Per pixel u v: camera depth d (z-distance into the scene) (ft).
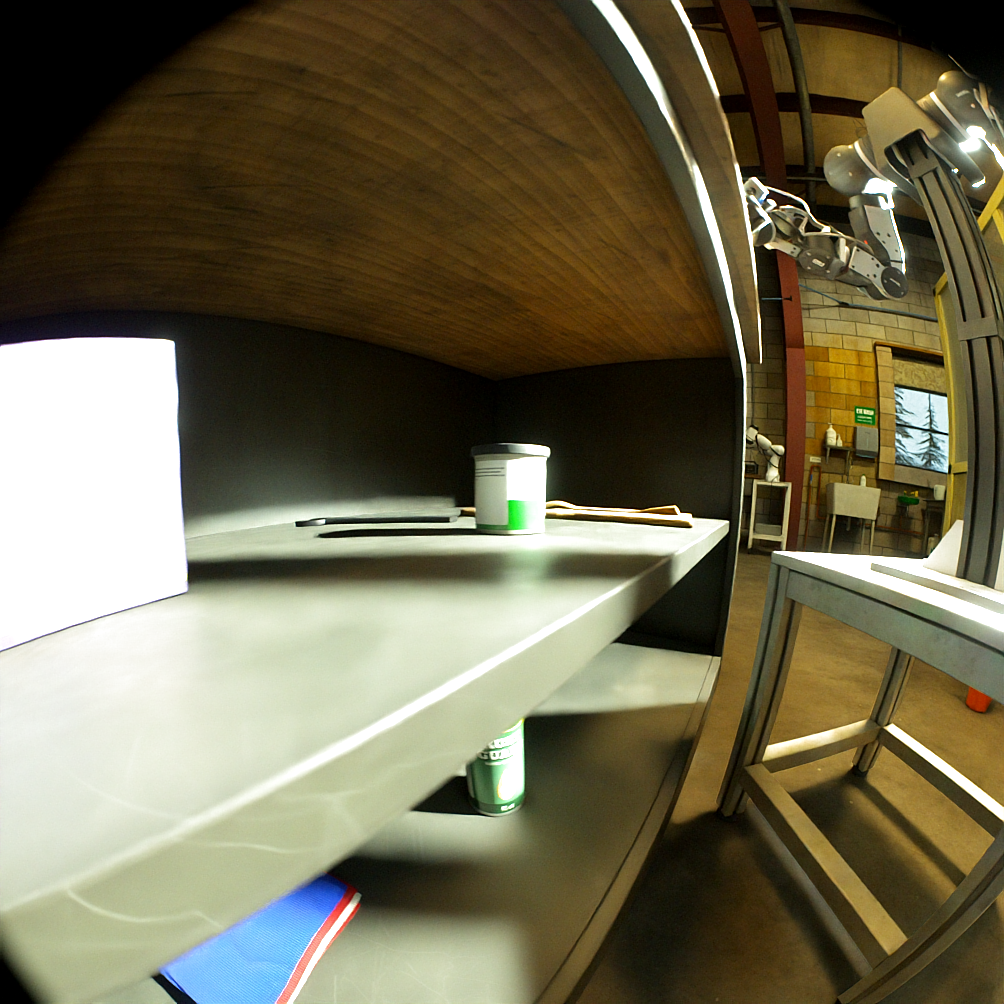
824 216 8.809
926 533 10.400
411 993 0.555
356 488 2.237
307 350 1.698
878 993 0.497
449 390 2.762
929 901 0.907
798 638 4.609
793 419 11.665
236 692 0.215
